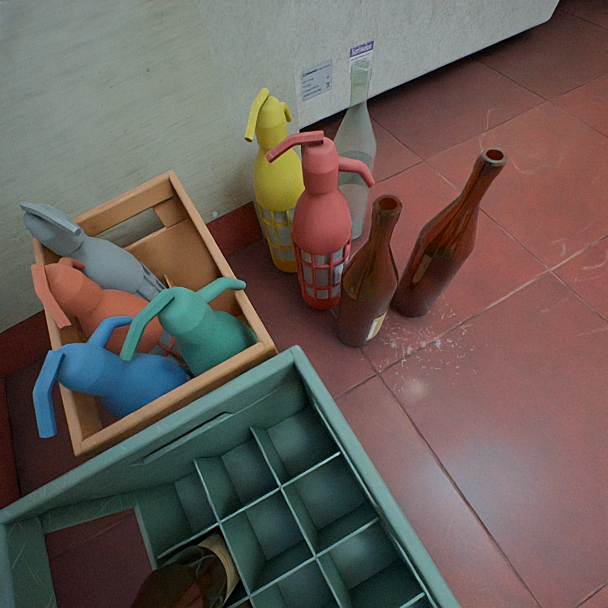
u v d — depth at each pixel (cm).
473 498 42.1
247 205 54.1
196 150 41.2
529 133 67.8
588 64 75.2
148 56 30.3
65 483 20.7
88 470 20.9
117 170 38.1
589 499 40.3
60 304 26.0
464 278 55.4
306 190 33.5
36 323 51.7
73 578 43.9
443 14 63.3
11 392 57.3
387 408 48.3
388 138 72.1
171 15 28.5
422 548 17.1
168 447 28.4
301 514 36.8
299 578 39.9
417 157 68.5
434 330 52.2
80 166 35.6
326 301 52.7
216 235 56.5
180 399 25.5
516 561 38.7
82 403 27.6
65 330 30.9
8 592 18.5
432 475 43.9
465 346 50.5
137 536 45.2
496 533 40.2
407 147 70.3
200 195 47.5
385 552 39.9
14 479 49.9
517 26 74.8
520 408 45.9
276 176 39.0
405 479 44.1
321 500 43.3
